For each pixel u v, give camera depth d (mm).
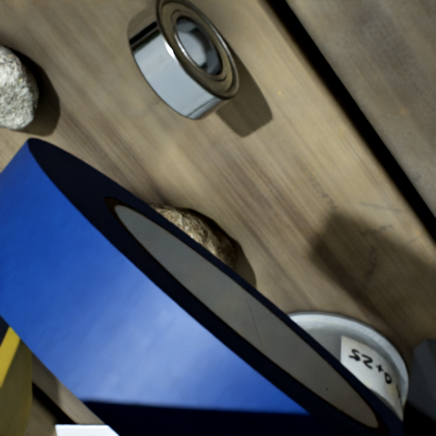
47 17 443
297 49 444
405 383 542
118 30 443
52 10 441
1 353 195
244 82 452
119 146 477
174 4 418
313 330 518
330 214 489
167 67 399
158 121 468
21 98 444
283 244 502
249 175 480
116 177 487
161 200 493
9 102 443
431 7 425
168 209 479
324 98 454
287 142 468
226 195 488
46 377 568
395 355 532
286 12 450
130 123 470
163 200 493
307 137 466
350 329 523
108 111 467
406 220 487
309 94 453
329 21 433
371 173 474
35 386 586
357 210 486
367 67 443
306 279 513
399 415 511
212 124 466
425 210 506
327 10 430
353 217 489
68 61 454
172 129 469
